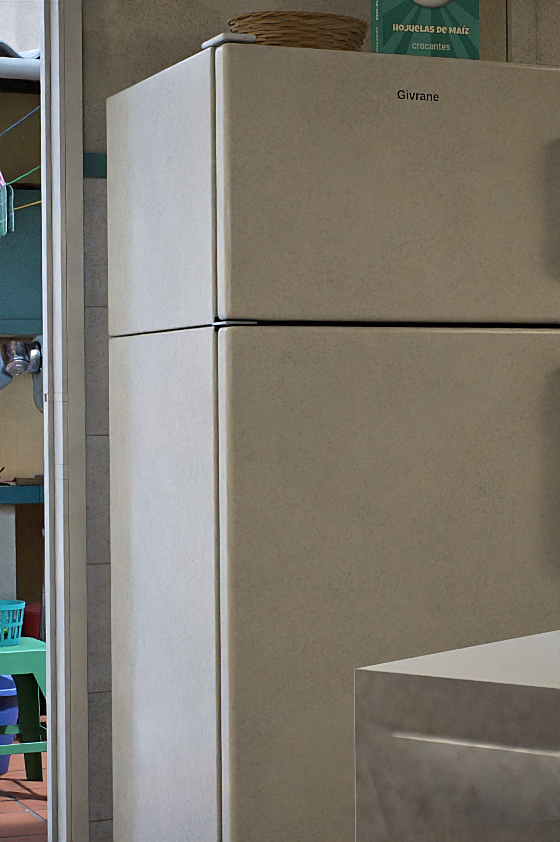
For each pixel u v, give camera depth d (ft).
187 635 10.848
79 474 12.317
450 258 10.750
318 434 10.440
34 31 29.160
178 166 10.905
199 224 10.600
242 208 10.265
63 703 12.310
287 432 10.369
